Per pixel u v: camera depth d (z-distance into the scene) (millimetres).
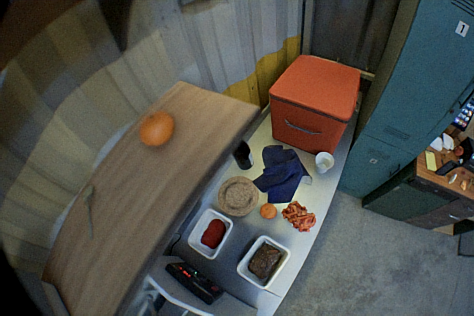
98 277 110
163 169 242
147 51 297
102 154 253
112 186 215
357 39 955
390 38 724
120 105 286
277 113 723
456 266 842
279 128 801
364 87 1194
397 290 895
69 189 190
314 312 890
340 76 719
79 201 183
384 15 744
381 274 1032
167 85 389
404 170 886
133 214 191
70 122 168
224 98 340
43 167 126
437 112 537
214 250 569
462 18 254
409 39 424
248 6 508
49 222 112
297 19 896
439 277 841
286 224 645
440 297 688
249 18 543
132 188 217
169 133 263
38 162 114
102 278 112
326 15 930
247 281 498
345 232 1326
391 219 1346
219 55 546
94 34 173
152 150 264
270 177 772
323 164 808
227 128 292
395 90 595
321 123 644
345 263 1150
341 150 855
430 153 781
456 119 692
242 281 497
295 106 641
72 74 148
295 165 750
